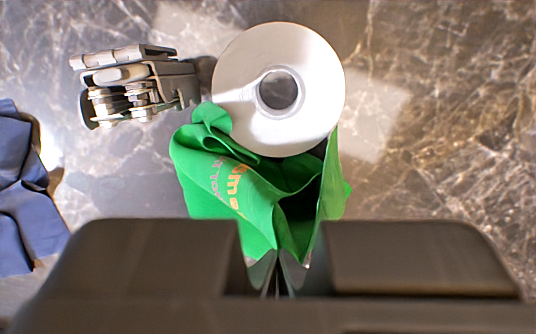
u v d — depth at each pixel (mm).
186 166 269
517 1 266
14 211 327
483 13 269
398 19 272
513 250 329
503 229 323
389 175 310
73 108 300
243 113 260
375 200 318
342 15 273
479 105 290
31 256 344
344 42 278
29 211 329
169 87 202
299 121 260
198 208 308
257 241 321
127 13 276
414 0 268
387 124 297
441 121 295
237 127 263
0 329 369
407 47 278
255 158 261
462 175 308
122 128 304
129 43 283
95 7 276
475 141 299
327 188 211
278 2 271
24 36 284
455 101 290
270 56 247
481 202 316
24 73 292
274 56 247
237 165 239
